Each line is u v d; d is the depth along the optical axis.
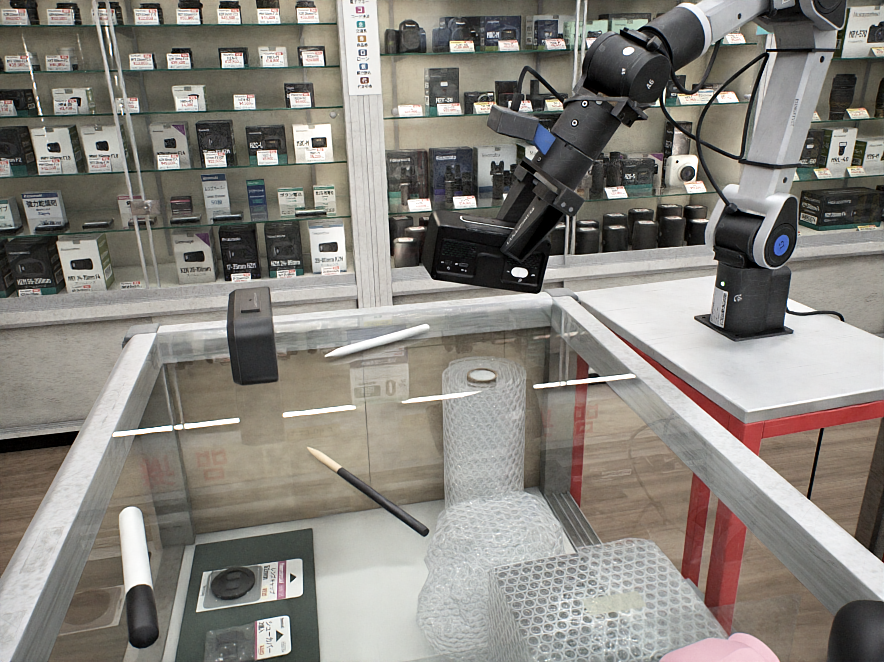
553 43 2.364
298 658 0.813
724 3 0.758
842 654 0.385
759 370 0.841
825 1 0.788
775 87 0.874
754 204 0.896
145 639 0.419
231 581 0.921
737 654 0.345
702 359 0.873
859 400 0.791
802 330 0.952
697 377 0.828
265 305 0.766
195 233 2.407
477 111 2.377
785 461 2.272
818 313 1.002
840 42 2.654
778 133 0.870
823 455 2.301
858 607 0.402
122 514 0.523
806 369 0.841
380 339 0.839
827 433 2.427
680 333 0.951
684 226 2.686
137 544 0.490
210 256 2.444
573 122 0.742
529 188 0.807
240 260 2.469
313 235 2.489
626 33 0.734
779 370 0.840
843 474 2.200
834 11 0.801
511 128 0.731
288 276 2.453
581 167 0.757
